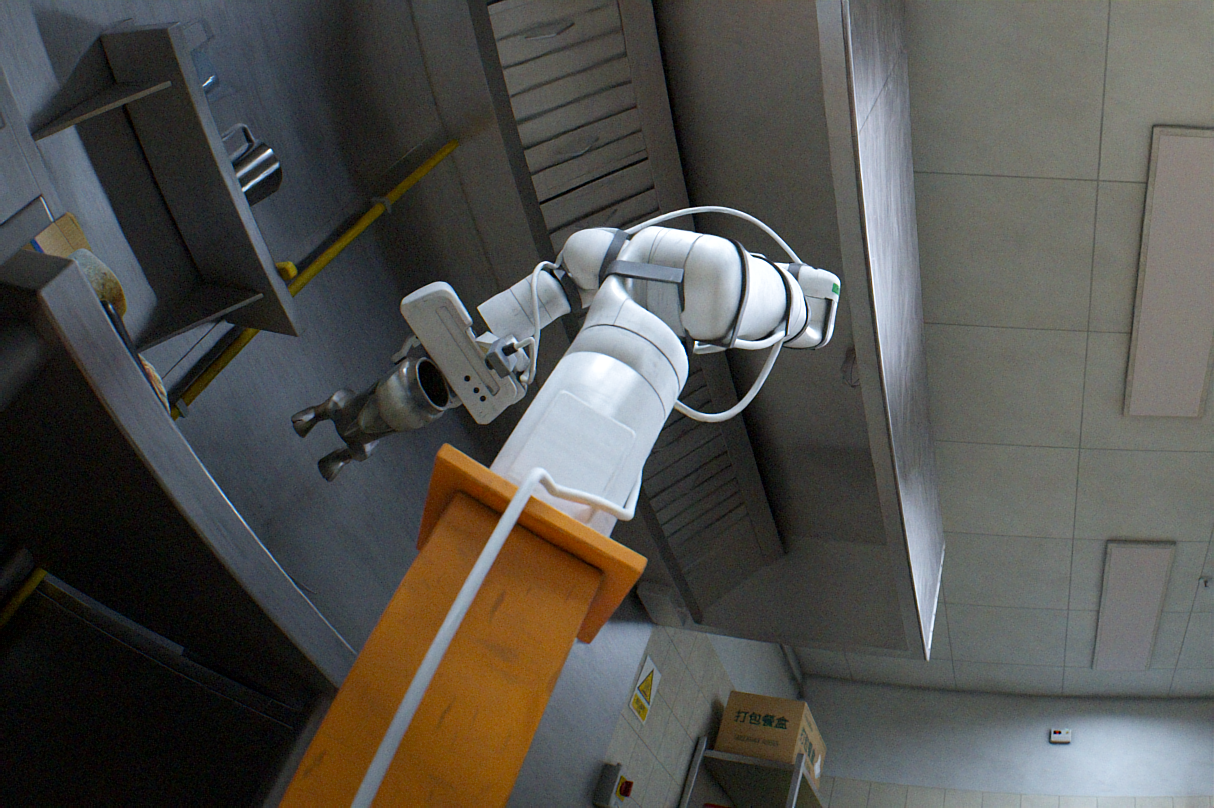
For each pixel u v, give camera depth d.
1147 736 4.155
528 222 1.728
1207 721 4.238
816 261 2.344
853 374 2.417
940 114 2.492
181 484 0.397
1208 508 3.420
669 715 2.633
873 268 1.798
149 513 0.405
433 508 0.416
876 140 1.774
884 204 1.885
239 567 0.440
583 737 2.034
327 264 1.249
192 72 0.780
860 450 2.752
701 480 2.508
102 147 0.752
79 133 0.710
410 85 1.472
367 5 1.318
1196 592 3.761
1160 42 2.370
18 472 0.423
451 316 0.925
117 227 0.783
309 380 1.191
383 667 0.307
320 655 0.510
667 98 1.979
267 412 1.080
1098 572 3.670
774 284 0.820
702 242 0.674
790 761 2.872
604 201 1.938
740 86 2.065
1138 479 3.320
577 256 1.027
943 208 2.662
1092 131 2.517
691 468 2.458
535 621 0.383
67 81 0.683
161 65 0.756
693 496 2.500
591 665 2.143
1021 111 2.485
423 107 1.520
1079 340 2.936
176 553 0.433
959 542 3.565
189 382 0.912
